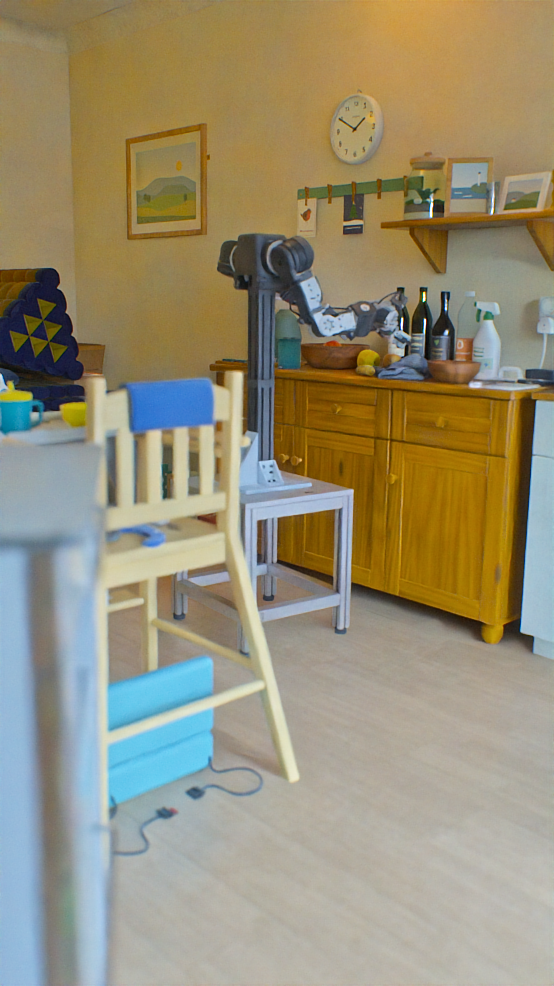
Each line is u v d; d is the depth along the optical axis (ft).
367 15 11.297
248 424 9.630
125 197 15.424
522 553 9.493
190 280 14.444
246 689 6.582
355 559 10.715
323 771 6.943
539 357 10.166
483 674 8.804
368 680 8.627
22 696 2.325
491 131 10.251
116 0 14.099
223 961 4.936
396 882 5.627
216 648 7.069
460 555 9.605
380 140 11.358
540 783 6.814
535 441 8.851
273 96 12.630
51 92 16.026
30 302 12.828
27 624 2.281
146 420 5.797
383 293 11.657
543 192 9.523
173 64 14.088
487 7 10.098
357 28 11.433
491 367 10.042
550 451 8.747
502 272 10.371
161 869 5.724
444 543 9.738
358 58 11.480
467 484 9.428
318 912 5.341
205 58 13.542
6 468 3.071
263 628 9.962
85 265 16.571
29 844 2.406
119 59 15.065
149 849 5.931
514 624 10.193
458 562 9.635
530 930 5.214
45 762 2.348
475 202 10.040
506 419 8.975
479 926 5.241
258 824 6.229
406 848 5.979
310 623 10.137
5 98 15.496
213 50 13.394
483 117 10.302
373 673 8.791
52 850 2.397
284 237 9.204
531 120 9.884
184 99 14.003
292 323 12.153
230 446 6.373
